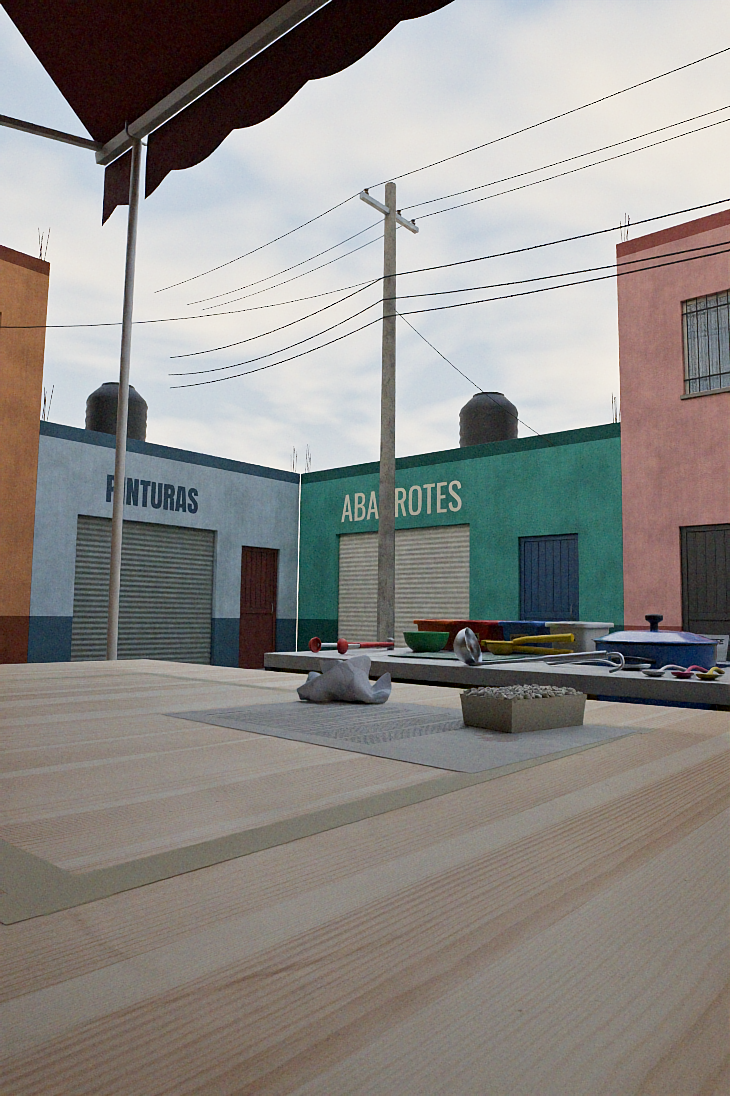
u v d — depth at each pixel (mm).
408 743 666
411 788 494
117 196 2053
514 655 1727
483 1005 217
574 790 494
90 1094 172
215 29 1692
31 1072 180
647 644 1347
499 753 623
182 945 254
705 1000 220
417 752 623
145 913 281
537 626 1758
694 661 1339
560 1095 175
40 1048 190
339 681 955
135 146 1961
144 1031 200
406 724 782
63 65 1947
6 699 937
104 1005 213
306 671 1765
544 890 311
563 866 342
